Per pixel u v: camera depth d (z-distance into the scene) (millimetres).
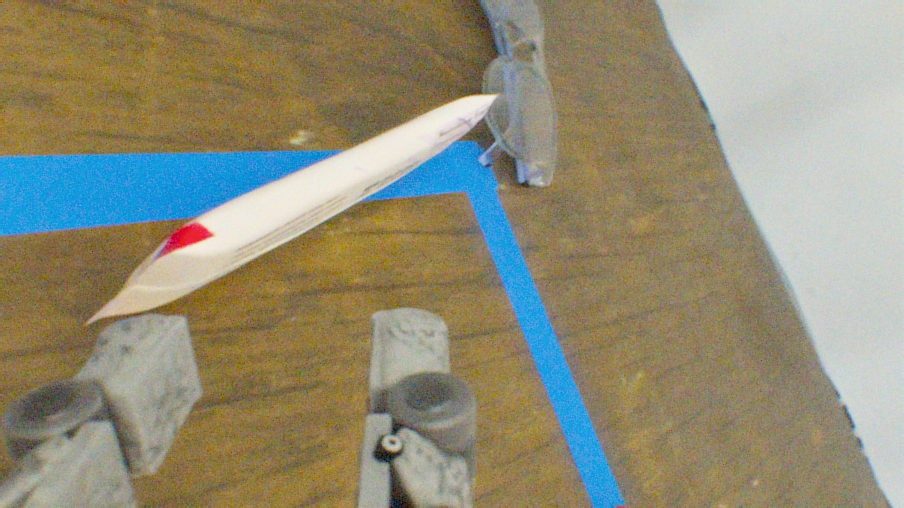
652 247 382
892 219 480
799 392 455
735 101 540
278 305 195
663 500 293
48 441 87
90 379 99
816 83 496
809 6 495
